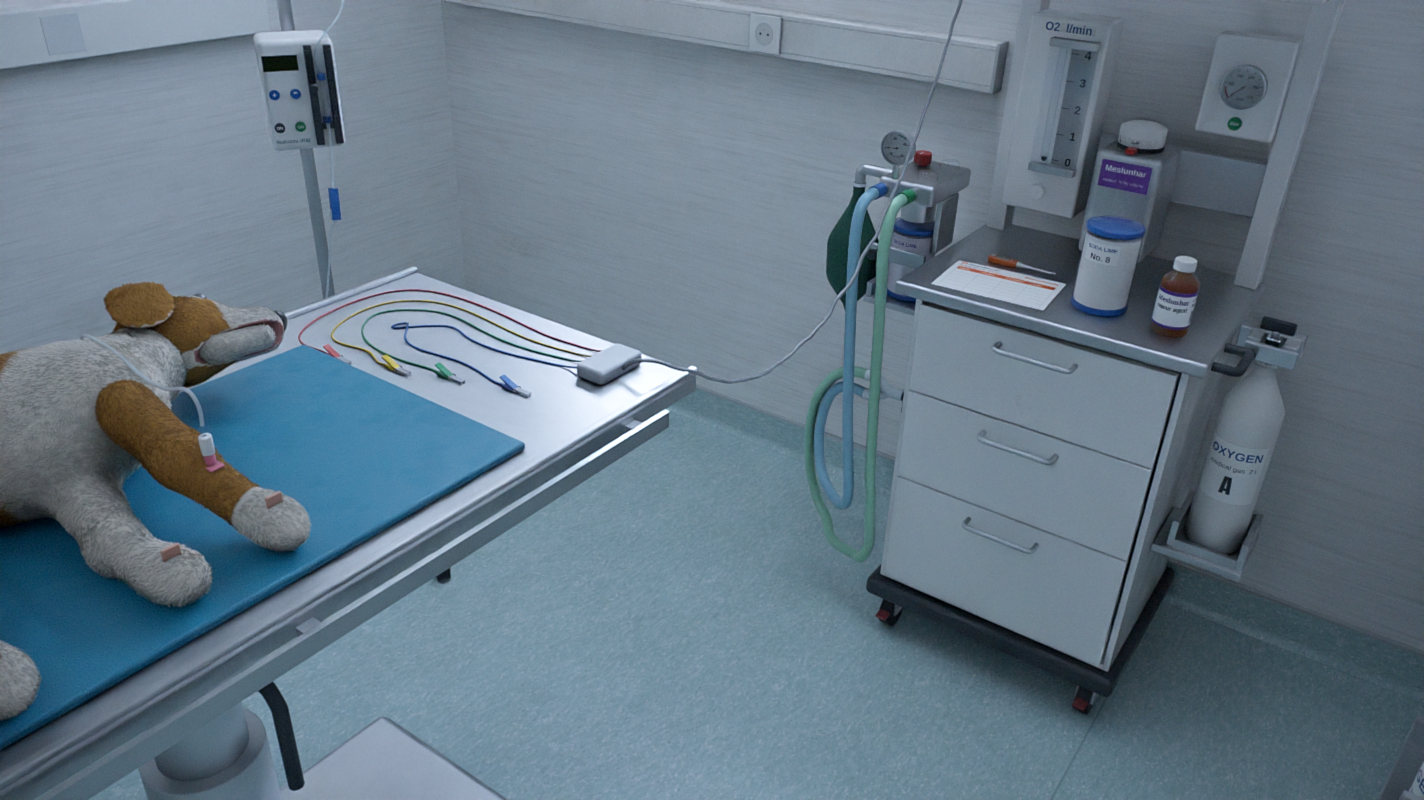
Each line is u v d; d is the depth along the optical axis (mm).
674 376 1474
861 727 2101
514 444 1295
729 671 2227
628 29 2721
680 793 1945
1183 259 1756
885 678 2223
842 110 2505
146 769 1332
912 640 2330
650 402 1429
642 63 2796
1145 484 1863
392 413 1351
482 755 2008
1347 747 2095
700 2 2568
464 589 2434
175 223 2685
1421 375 2002
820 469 2338
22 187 2371
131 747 892
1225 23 1974
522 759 2003
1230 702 2193
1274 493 2247
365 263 3208
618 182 3002
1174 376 1762
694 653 2272
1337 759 2066
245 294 2908
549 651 2263
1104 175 1959
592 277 3206
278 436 1294
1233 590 2379
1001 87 2262
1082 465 1921
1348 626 2256
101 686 926
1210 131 1911
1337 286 2029
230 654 981
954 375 2007
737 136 2706
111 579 1047
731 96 2672
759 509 2754
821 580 2504
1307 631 2315
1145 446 1837
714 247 2886
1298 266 2056
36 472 1059
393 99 3112
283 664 1001
